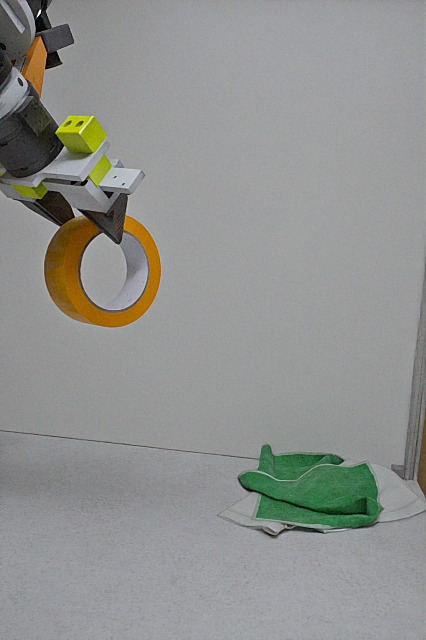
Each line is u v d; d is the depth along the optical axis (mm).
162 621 528
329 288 896
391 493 824
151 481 837
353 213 876
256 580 602
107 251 944
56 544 650
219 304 927
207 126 894
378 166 862
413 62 836
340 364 909
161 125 904
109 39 900
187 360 947
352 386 911
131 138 914
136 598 560
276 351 922
